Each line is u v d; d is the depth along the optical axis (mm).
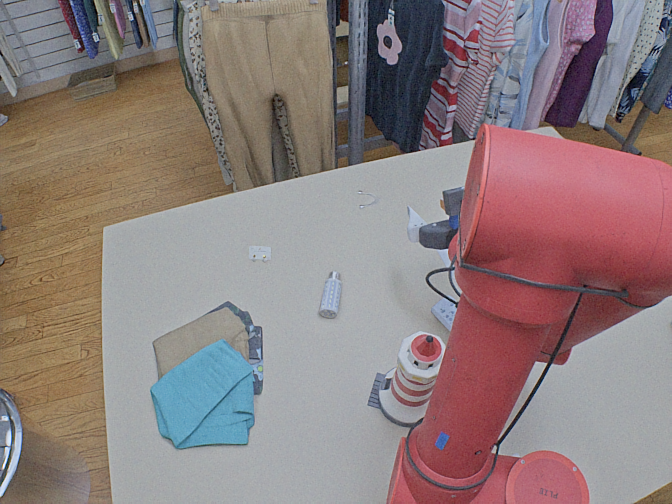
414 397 712
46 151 2475
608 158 303
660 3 1261
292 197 1151
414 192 1157
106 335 898
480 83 1347
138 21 2457
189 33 1173
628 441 730
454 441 449
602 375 819
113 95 2848
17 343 1642
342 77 2113
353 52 1259
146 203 2148
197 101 1447
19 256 1943
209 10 1095
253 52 1184
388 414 769
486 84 1318
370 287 972
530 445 742
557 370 833
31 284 1836
